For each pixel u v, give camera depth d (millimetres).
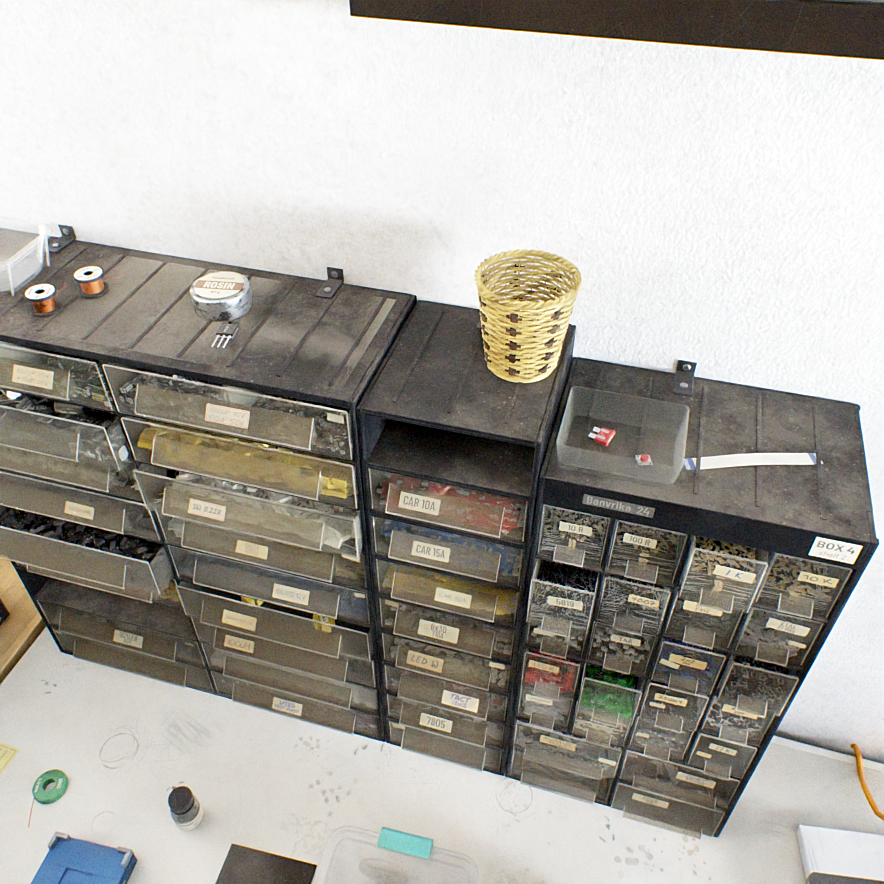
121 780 1069
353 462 754
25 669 1191
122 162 831
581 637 839
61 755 1094
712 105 638
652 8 582
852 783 1067
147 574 960
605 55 637
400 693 1011
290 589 920
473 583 870
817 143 635
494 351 718
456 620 915
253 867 986
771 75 613
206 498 876
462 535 778
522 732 1007
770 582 718
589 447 724
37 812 1039
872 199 650
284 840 1012
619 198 707
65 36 758
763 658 772
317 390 715
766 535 668
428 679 996
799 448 723
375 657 969
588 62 643
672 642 824
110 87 779
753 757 886
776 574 724
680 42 591
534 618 859
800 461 710
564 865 991
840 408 764
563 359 758
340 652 1048
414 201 765
